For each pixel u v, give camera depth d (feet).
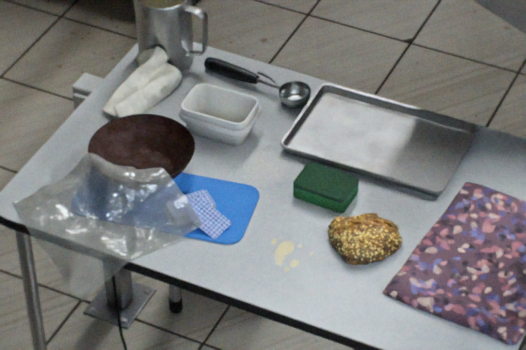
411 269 7.781
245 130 8.418
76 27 13.435
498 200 8.195
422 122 8.716
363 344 7.463
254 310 7.669
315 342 10.647
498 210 8.142
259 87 8.966
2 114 12.522
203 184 8.302
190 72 9.072
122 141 8.485
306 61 13.075
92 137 8.343
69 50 13.181
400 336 7.489
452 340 7.470
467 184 8.305
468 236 7.996
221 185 8.296
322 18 13.559
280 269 7.834
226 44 13.252
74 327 10.747
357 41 13.294
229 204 8.182
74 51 13.170
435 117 8.694
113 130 8.460
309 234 8.030
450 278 7.764
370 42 13.284
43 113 12.534
